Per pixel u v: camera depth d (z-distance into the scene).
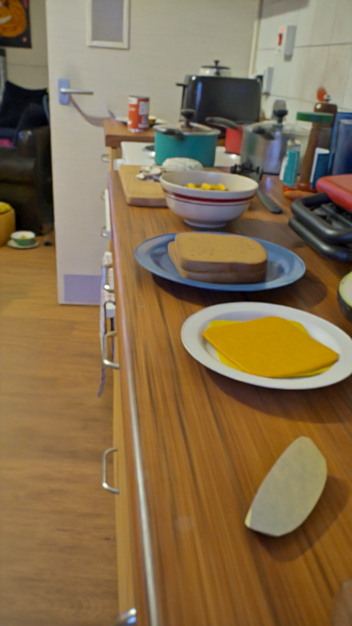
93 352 2.202
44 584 1.219
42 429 1.725
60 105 2.176
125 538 0.758
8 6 5.411
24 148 3.284
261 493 0.263
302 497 0.272
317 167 0.932
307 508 0.269
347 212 0.709
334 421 0.351
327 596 0.232
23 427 1.728
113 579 1.242
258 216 0.838
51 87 2.142
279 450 0.320
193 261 0.533
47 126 3.494
